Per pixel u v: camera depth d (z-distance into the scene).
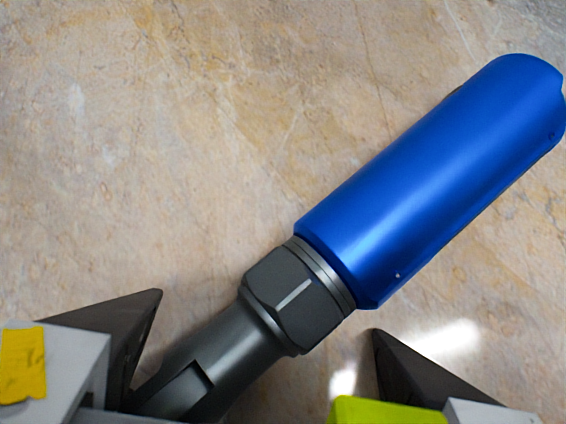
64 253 0.190
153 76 0.216
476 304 0.184
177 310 0.183
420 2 0.229
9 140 0.206
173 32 0.224
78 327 0.119
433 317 0.182
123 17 0.226
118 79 0.216
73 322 0.121
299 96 0.213
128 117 0.209
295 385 0.175
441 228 0.157
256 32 0.224
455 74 0.217
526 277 0.187
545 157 0.204
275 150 0.205
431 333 0.181
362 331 0.181
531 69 0.169
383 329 0.181
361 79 0.216
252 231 0.193
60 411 0.081
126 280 0.187
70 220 0.194
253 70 0.217
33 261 0.189
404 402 0.131
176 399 0.140
